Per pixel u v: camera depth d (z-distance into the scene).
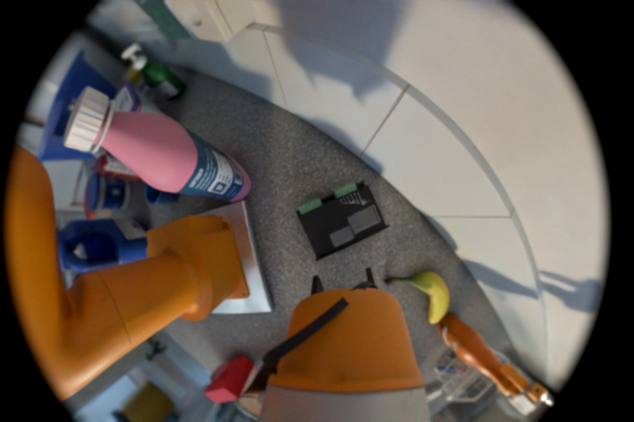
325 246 0.204
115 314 0.057
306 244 0.238
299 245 0.239
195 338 0.268
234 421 1.140
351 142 0.203
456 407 0.301
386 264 0.229
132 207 0.270
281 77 0.150
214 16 0.054
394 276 0.229
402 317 0.068
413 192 0.193
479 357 0.112
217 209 0.230
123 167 0.194
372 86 0.095
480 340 0.128
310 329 0.062
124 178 0.212
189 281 0.146
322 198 0.233
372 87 0.096
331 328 0.065
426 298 0.225
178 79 0.211
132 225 0.230
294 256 0.240
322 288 0.124
